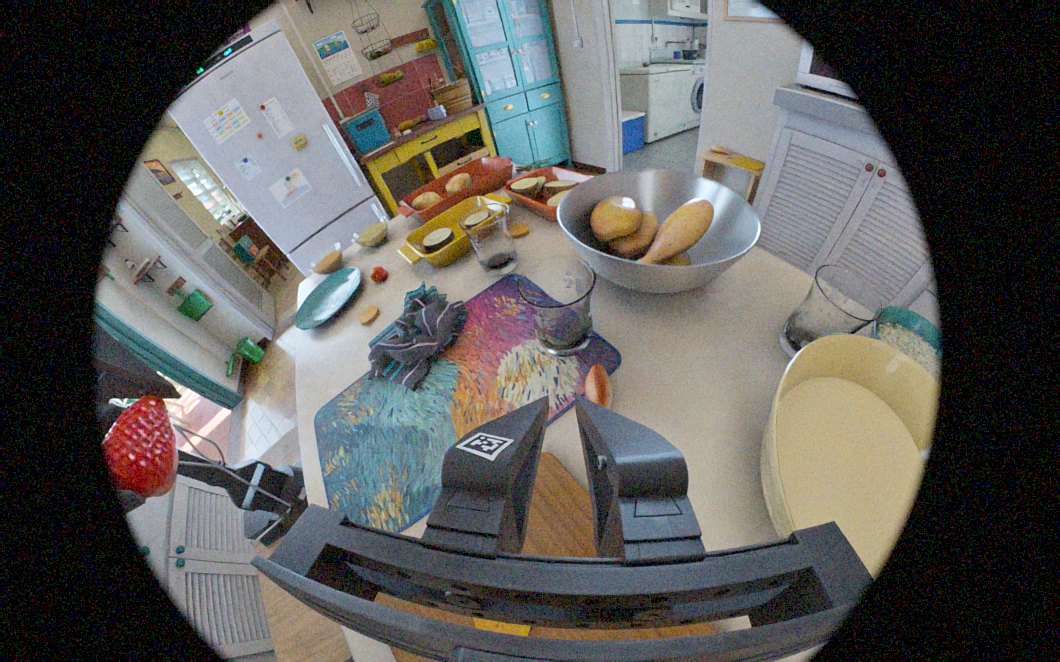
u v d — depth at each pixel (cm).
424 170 196.2
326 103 134.3
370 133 135.3
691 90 229.7
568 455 26.2
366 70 133.8
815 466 14.9
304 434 36.1
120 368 5.7
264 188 106.7
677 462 6.2
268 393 168.5
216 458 145.5
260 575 40.4
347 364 42.4
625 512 5.8
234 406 173.5
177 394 7.7
